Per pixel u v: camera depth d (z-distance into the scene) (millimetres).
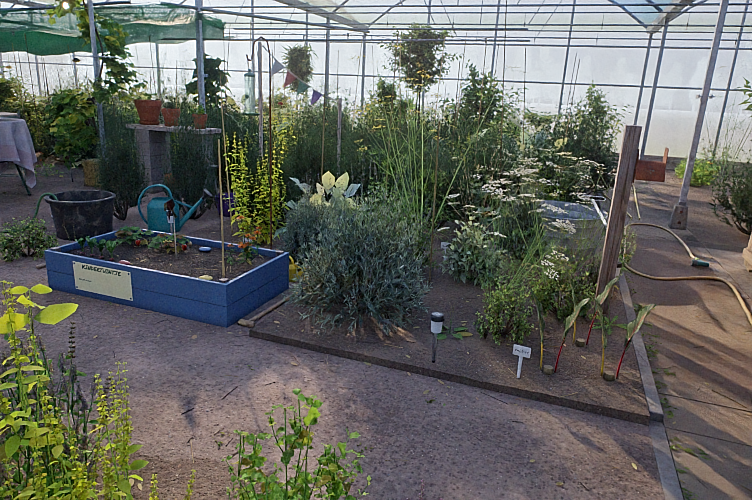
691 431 2088
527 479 1775
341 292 2754
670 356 2710
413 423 2049
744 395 2372
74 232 3736
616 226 2975
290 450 1125
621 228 2969
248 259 3150
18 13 6269
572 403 2194
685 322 3151
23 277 3335
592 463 1870
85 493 838
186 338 2642
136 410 2043
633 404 2178
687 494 1740
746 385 2458
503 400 2235
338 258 2947
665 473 1837
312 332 2689
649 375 2431
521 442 1966
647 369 2486
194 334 2689
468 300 3224
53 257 3101
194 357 2461
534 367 2445
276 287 3221
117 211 4720
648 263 4300
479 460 1857
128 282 2941
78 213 4074
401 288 2737
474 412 2139
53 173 7005
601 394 2241
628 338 2326
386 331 2675
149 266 3043
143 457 1788
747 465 1903
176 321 2826
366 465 1803
